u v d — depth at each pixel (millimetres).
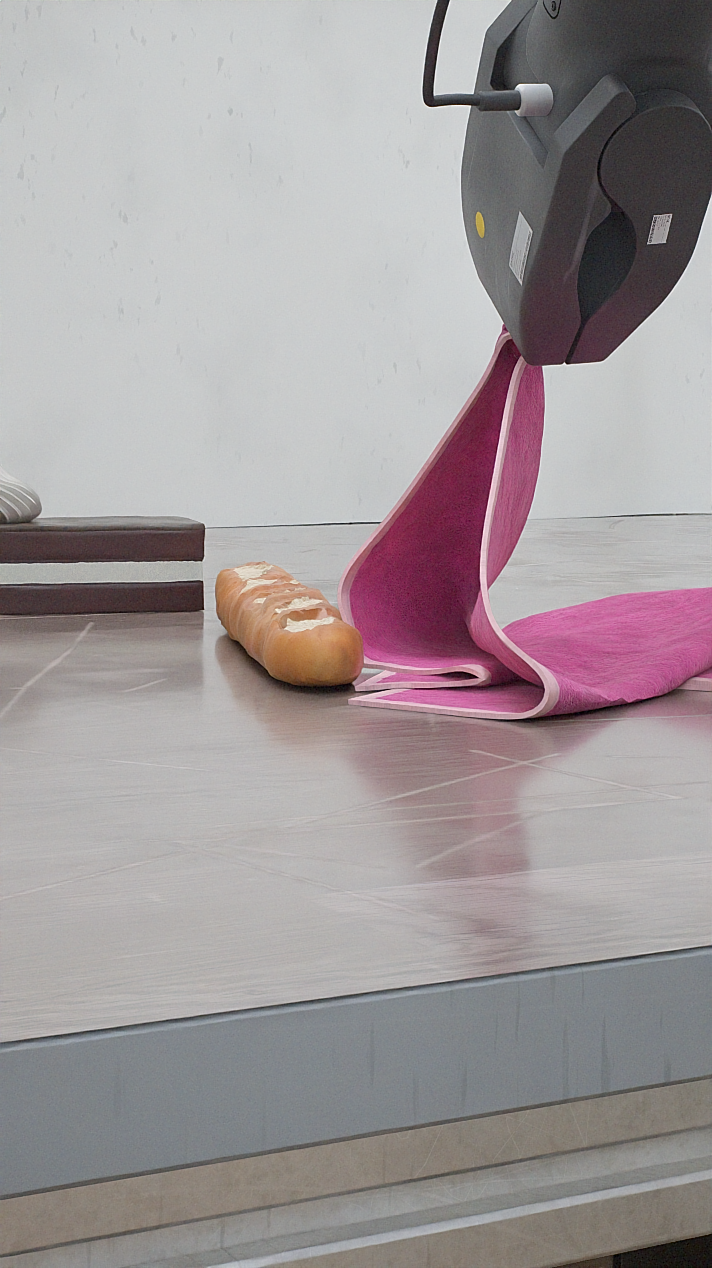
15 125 1538
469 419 937
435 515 968
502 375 938
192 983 481
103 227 1569
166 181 1583
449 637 992
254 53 1605
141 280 1583
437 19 782
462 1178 516
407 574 978
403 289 1687
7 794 675
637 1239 530
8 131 1536
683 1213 536
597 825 644
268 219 1625
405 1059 483
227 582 1056
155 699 855
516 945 515
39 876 574
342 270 1663
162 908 543
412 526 960
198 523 1126
